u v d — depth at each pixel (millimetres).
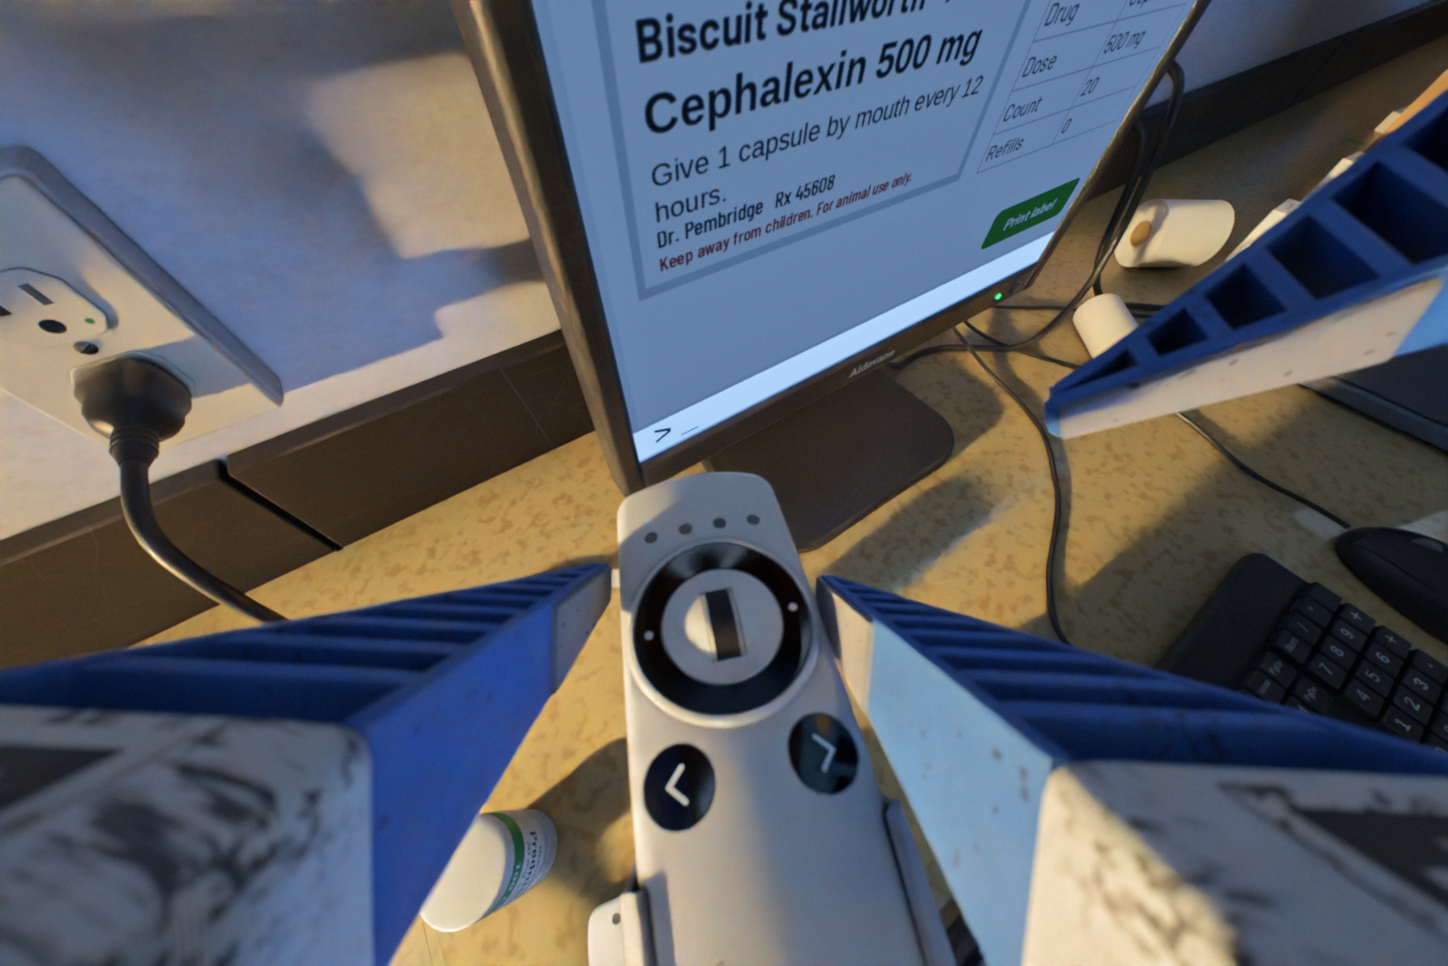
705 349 209
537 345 333
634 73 120
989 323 511
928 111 185
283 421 283
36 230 166
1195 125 696
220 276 222
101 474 250
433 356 308
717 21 122
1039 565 348
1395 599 329
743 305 203
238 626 317
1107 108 259
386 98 212
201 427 237
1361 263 58
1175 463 403
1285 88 803
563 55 109
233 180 203
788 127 155
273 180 210
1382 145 61
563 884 243
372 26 195
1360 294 56
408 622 59
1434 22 1047
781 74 141
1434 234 57
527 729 66
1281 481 393
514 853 197
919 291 283
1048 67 207
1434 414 401
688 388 222
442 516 367
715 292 189
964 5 161
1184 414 436
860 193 196
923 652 58
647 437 231
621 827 257
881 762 275
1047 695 51
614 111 123
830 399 421
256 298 236
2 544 241
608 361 178
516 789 266
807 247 201
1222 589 324
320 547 338
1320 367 64
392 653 50
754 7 125
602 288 158
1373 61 989
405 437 315
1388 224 62
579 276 147
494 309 309
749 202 167
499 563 345
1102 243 454
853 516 352
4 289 171
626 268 158
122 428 188
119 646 304
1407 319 57
